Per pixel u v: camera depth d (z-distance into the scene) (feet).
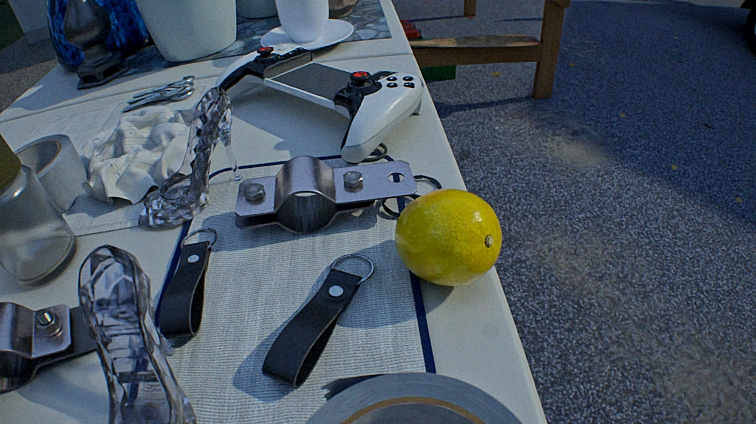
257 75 1.539
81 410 0.709
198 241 1.051
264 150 1.372
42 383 0.749
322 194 0.972
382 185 1.042
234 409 0.717
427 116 1.478
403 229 0.844
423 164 1.263
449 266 0.784
